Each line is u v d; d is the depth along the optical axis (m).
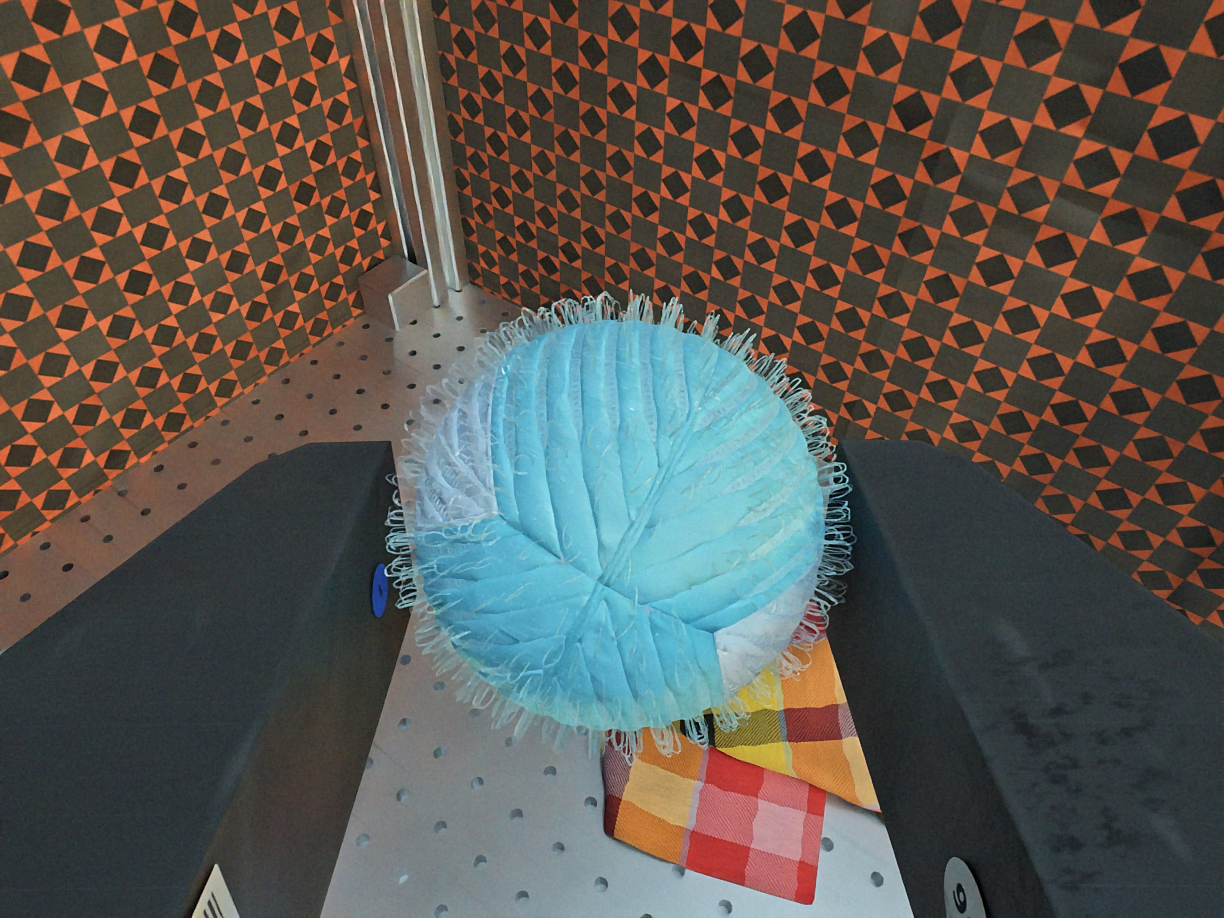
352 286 0.611
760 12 0.383
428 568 0.087
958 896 0.064
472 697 0.426
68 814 0.057
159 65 0.426
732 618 0.079
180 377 0.523
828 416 0.515
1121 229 0.346
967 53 0.341
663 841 0.376
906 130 0.376
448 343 0.614
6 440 0.449
